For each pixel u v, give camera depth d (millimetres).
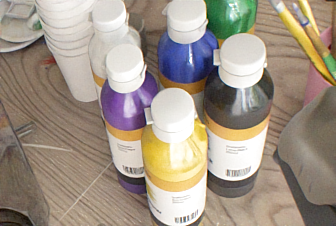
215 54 347
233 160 394
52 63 625
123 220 470
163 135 336
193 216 402
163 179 362
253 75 332
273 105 478
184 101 328
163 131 333
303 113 64
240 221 428
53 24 473
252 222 424
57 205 507
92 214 486
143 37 549
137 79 369
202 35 380
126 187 479
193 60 385
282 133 67
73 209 497
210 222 438
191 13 369
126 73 361
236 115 352
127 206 476
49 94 597
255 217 425
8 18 697
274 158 70
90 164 519
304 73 485
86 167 519
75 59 501
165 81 418
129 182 465
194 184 364
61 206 504
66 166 529
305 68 488
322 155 50
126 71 362
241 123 356
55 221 497
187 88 407
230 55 335
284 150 64
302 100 470
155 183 375
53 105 585
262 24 537
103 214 481
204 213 444
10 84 633
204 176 370
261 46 330
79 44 485
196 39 379
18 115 597
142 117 386
